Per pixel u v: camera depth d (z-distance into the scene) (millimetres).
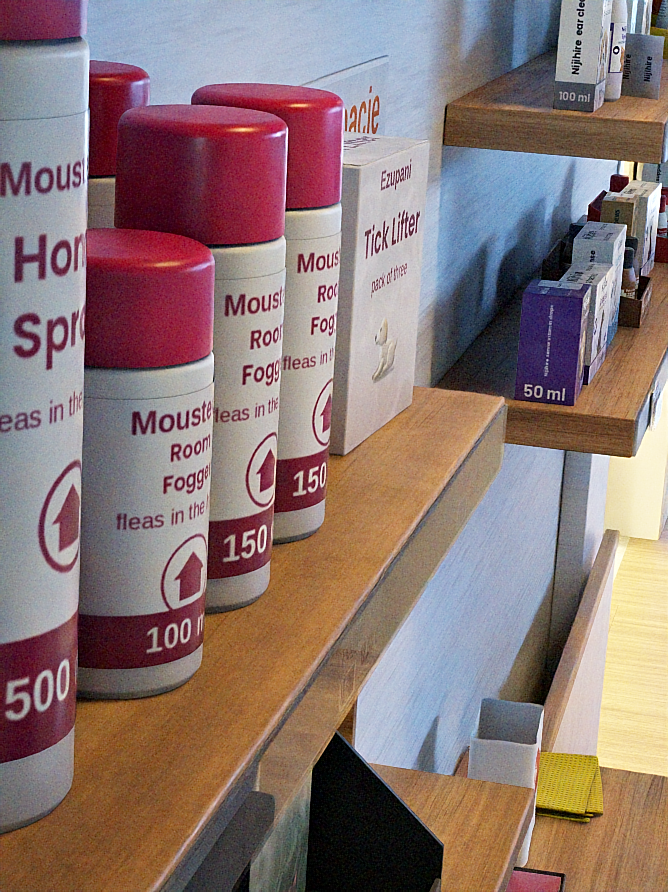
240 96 736
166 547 621
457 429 948
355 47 1615
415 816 1073
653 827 2461
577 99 2002
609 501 5893
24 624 527
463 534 2433
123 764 587
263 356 688
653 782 2582
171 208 665
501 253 2460
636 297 2541
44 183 499
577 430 2054
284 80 1423
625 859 2378
